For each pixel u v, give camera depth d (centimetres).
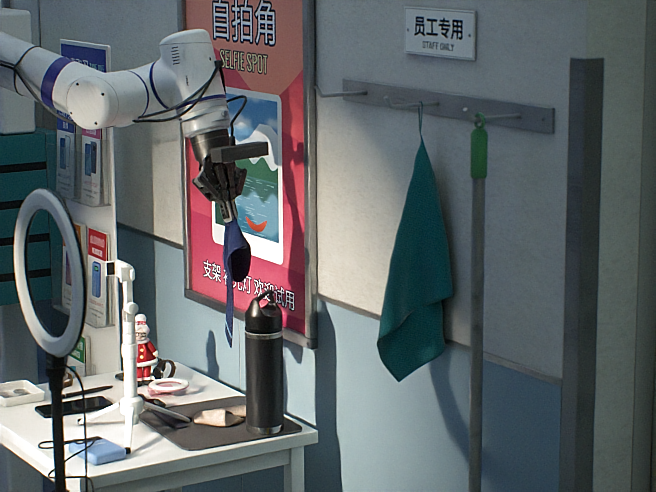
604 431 255.6
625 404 257.1
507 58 256.7
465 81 266.7
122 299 393.7
